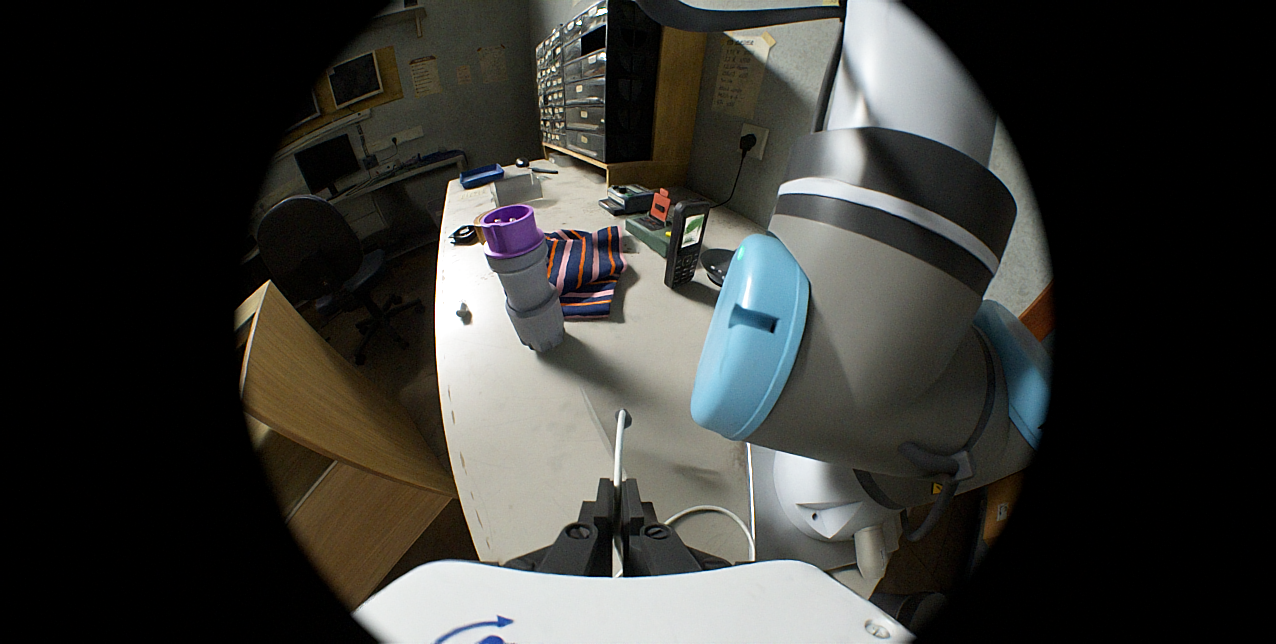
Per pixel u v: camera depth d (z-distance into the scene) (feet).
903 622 0.841
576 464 0.673
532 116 5.633
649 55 1.412
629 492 0.305
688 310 1.158
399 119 3.575
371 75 2.262
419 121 3.938
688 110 1.917
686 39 1.383
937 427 0.169
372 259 3.050
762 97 1.427
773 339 0.208
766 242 0.253
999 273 0.639
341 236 1.973
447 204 2.070
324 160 2.403
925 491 0.259
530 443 0.699
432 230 5.419
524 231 0.584
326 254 1.888
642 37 1.423
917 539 0.234
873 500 0.362
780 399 0.214
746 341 0.215
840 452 0.224
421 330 3.901
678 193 2.342
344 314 3.949
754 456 0.683
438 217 4.977
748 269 0.236
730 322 0.247
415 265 5.106
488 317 1.041
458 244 1.486
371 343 3.533
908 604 0.976
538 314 0.760
